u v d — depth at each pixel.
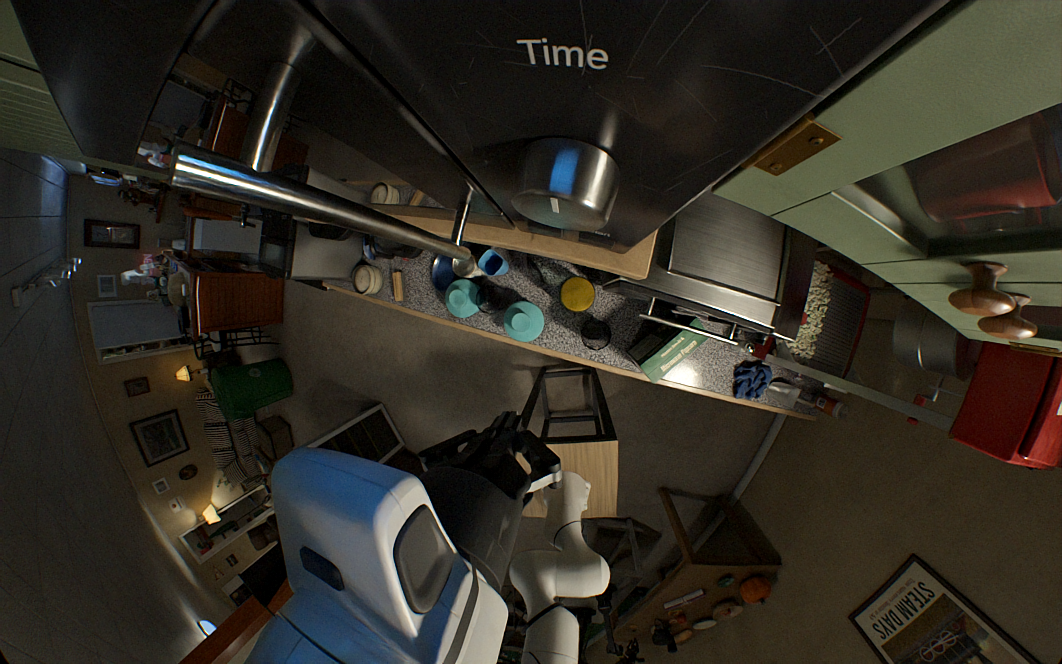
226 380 1.549
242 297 1.695
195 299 1.199
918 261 0.065
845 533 0.545
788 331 0.346
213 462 2.370
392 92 0.052
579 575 0.381
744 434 1.428
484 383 1.768
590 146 0.063
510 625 1.707
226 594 1.877
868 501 0.511
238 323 1.695
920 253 0.060
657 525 1.660
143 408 1.331
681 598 0.911
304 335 2.168
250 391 1.777
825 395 0.503
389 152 0.090
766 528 1.030
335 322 2.020
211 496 2.215
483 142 0.076
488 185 0.120
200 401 2.089
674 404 1.519
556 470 0.150
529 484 0.138
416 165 0.104
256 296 1.856
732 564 0.840
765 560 0.853
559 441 0.750
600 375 1.596
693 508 1.577
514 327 0.624
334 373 2.119
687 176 0.063
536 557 0.439
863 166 0.050
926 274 0.067
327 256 0.637
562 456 0.735
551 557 0.435
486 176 0.108
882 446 0.547
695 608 0.914
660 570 1.701
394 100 0.054
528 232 0.220
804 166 0.073
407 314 1.825
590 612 1.248
